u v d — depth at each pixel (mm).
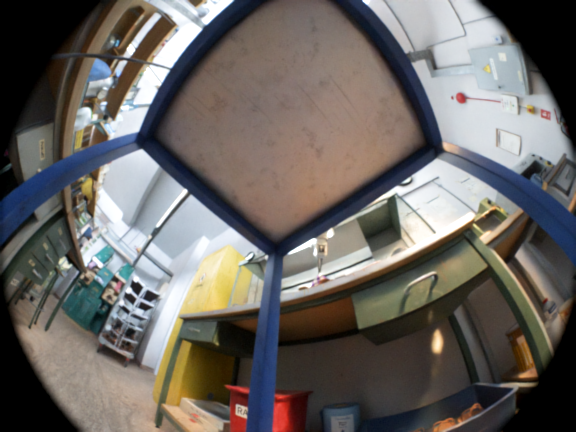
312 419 520
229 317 704
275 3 81
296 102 189
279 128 214
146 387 719
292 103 190
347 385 626
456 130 1179
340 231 1308
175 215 3872
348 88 169
